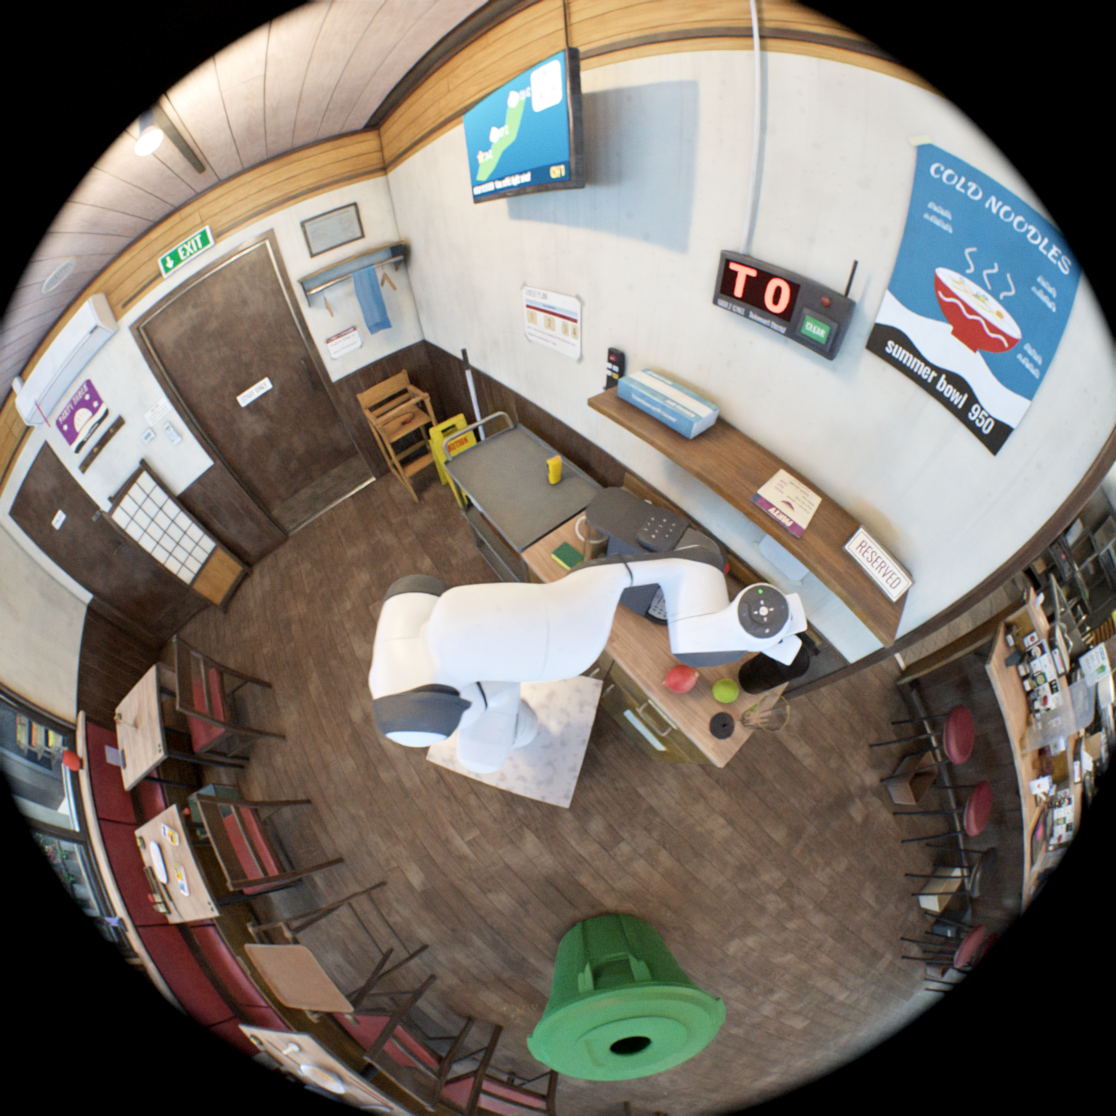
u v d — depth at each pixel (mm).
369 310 1428
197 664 1573
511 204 706
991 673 524
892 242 183
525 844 1150
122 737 592
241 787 1139
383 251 1360
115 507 827
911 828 752
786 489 569
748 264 392
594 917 901
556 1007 327
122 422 751
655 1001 298
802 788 1145
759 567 857
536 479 1290
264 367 1395
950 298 156
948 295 156
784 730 1344
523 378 1321
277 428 1709
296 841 1024
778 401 560
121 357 561
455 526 2185
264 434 1660
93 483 702
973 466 253
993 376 153
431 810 1235
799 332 401
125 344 544
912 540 423
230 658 1631
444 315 1537
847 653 685
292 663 1646
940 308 182
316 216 933
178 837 429
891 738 1153
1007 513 208
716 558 456
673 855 1068
